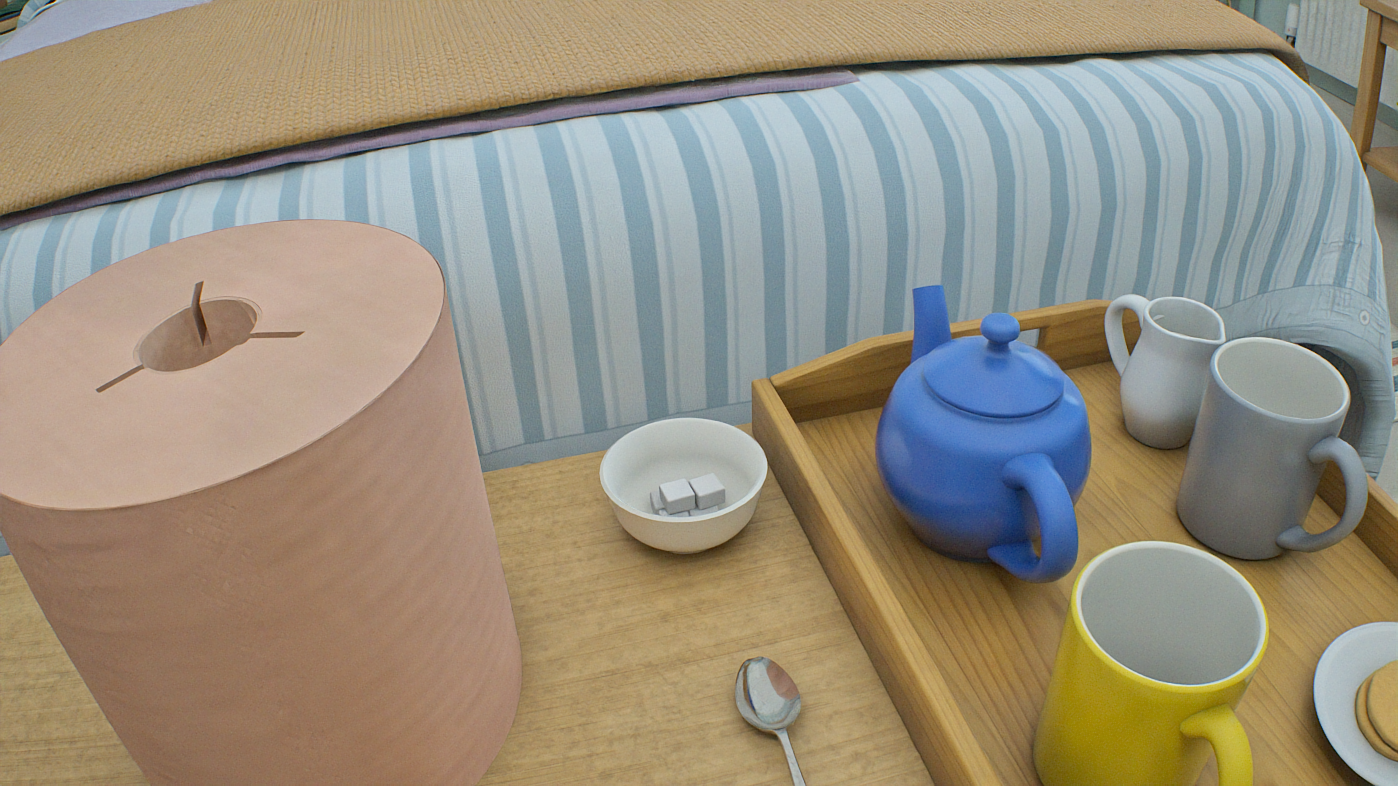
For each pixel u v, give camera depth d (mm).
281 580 314
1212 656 386
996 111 650
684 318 626
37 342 362
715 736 448
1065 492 440
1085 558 515
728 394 666
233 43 816
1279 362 509
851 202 623
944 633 480
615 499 523
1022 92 672
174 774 356
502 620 445
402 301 374
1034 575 450
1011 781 407
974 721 435
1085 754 366
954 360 491
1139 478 566
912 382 506
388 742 375
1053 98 673
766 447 606
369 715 363
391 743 376
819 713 456
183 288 393
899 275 651
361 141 618
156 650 310
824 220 622
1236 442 472
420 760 392
